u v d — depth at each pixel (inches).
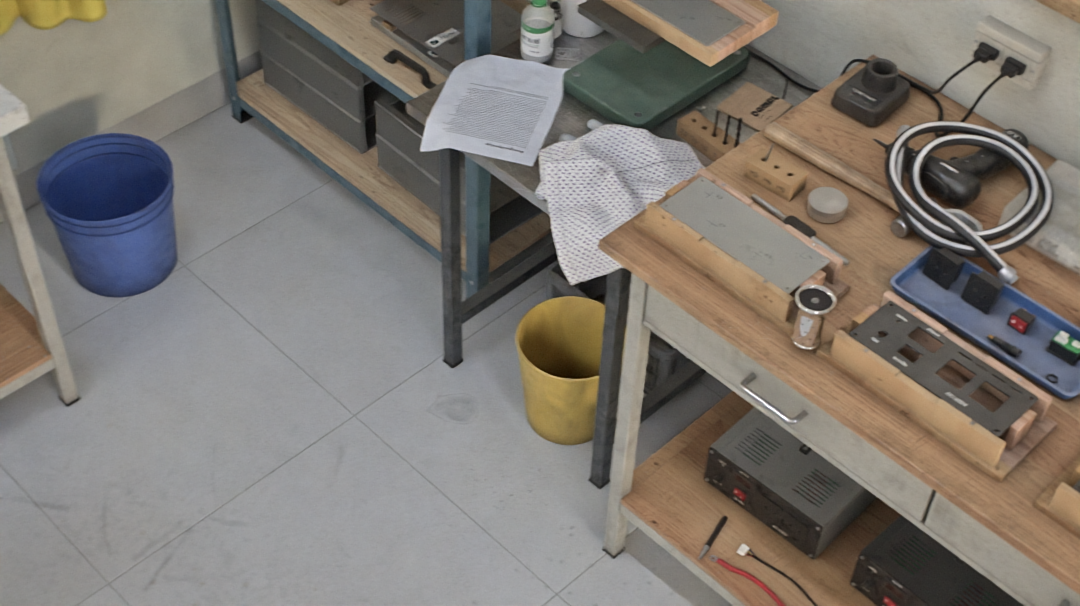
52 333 120.28
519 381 129.90
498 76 112.74
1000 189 98.50
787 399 91.17
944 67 104.05
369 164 142.11
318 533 118.71
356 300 135.67
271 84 148.81
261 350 131.31
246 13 148.54
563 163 103.47
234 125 151.24
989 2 98.61
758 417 112.65
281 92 148.14
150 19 140.31
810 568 108.66
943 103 104.29
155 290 135.69
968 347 86.21
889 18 105.38
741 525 110.98
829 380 86.95
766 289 88.89
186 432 124.99
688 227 91.88
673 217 92.31
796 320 86.95
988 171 97.66
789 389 90.52
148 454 123.34
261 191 144.89
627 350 101.19
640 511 111.53
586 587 116.18
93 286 134.11
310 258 139.04
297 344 131.91
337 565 116.78
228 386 128.46
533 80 112.55
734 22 104.42
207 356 130.64
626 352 101.41
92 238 128.56
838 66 111.19
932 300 91.42
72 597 114.08
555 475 123.27
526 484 122.57
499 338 133.17
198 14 144.17
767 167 97.18
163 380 128.67
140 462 122.77
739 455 110.18
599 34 116.68
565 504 121.36
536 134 108.42
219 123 151.37
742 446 110.75
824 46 111.18
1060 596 82.29
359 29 130.28
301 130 145.06
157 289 135.78
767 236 91.66
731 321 89.81
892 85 102.53
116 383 128.27
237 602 114.27
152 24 140.81
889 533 105.79
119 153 135.52
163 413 126.26
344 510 120.26
